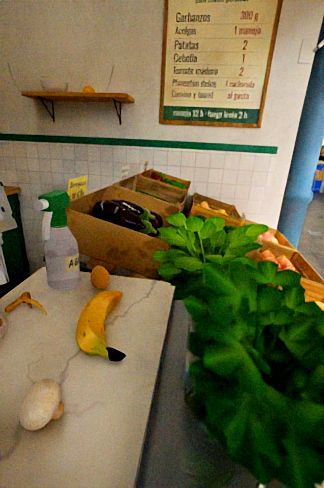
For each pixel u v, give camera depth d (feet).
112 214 2.382
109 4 5.127
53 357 1.283
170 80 5.411
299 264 4.519
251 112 5.395
